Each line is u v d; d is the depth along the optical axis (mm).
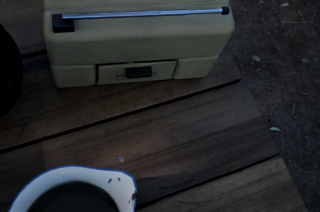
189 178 545
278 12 1654
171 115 577
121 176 337
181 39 472
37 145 529
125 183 340
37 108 548
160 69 545
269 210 545
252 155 573
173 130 568
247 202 545
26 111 544
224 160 563
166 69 548
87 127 551
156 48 484
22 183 507
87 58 481
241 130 585
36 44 586
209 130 577
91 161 532
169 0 471
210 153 564
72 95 564
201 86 603
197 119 581
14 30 589
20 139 528
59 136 539
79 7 449
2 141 523
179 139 564
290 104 1492
